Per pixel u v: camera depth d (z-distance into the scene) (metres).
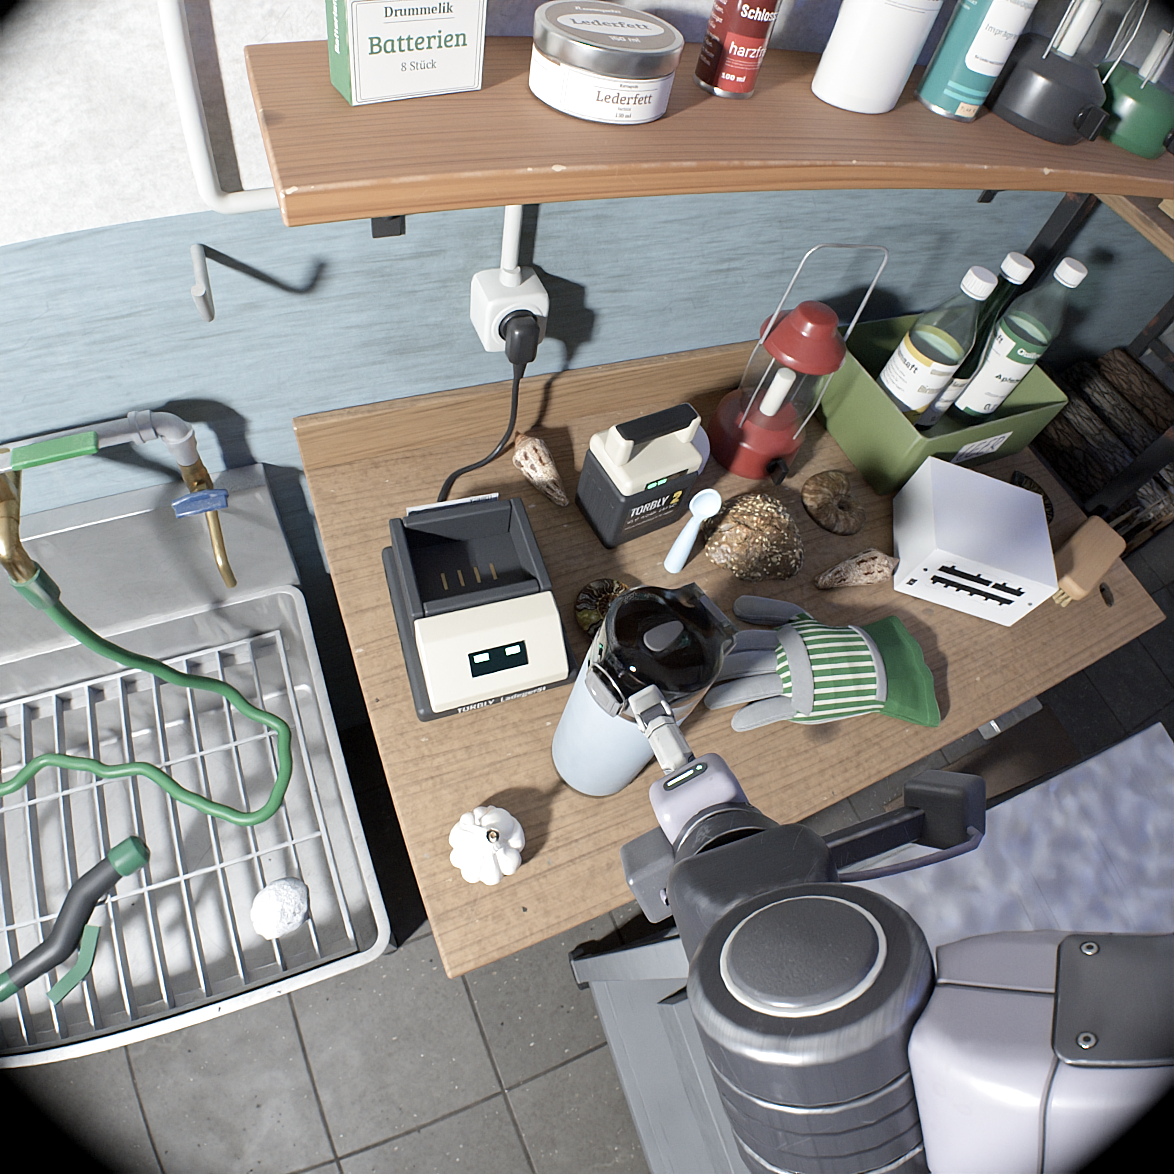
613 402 0.847
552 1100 1.110
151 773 0.763
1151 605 0.844
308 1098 1.046
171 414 0.580
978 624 0.774
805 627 0.682
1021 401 0.942
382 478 0.745
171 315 0.542
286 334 0.606
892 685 0.660
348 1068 1.084
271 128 0.345
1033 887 0.581
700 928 0.190
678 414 0.660
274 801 0.774
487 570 0.668
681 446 0.687
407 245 0.584
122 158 0.429
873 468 0.850
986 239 0.902
